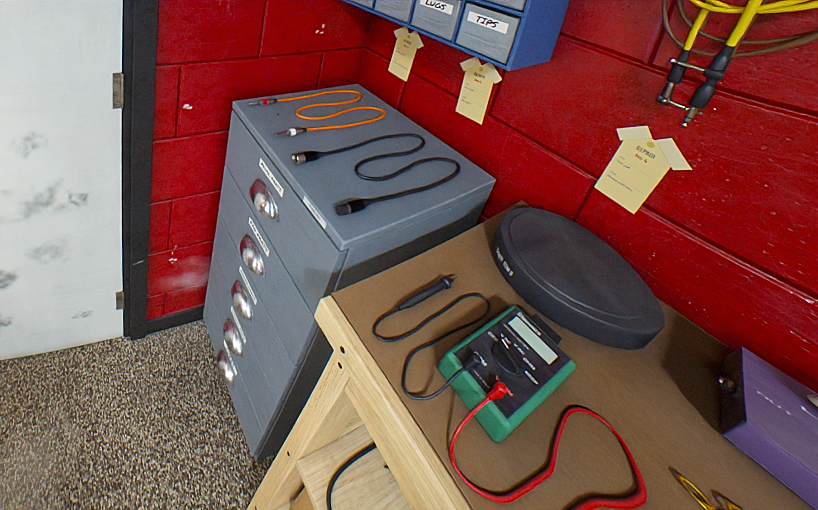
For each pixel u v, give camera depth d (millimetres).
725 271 320
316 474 445
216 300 946
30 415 793
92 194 824
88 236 859
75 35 701
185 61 793
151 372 936
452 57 706
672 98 359
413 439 257
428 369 316
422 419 271
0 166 733
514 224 455
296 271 576
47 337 933
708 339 324
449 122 710
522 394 258
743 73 307
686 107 328
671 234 353
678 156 351
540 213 470
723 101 319
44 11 669
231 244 845
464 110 677
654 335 300
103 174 817
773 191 296
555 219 455
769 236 300
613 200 416
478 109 648
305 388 621
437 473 234
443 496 223
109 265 911
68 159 777
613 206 415
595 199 439
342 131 730
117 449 741
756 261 306
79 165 790
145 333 1028
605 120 437
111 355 974
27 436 745
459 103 688
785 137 290
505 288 397
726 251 319
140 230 883
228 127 887
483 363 289
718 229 322
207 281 1055
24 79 695
